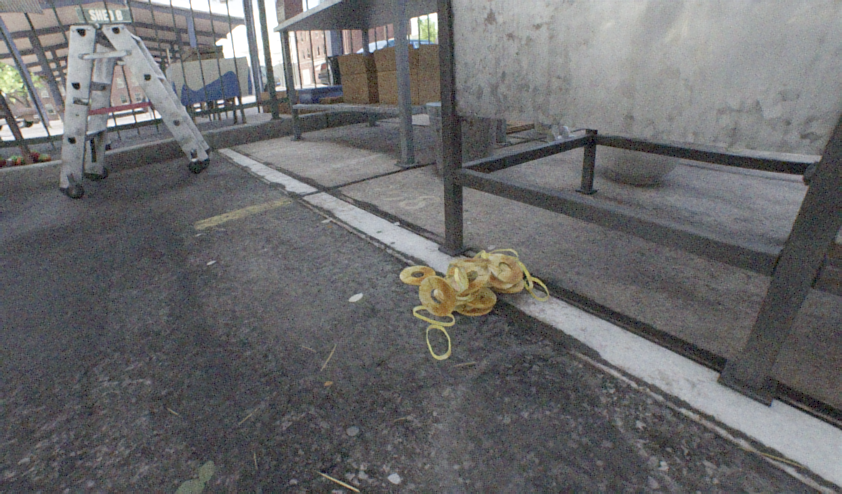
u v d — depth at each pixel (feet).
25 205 5.207
